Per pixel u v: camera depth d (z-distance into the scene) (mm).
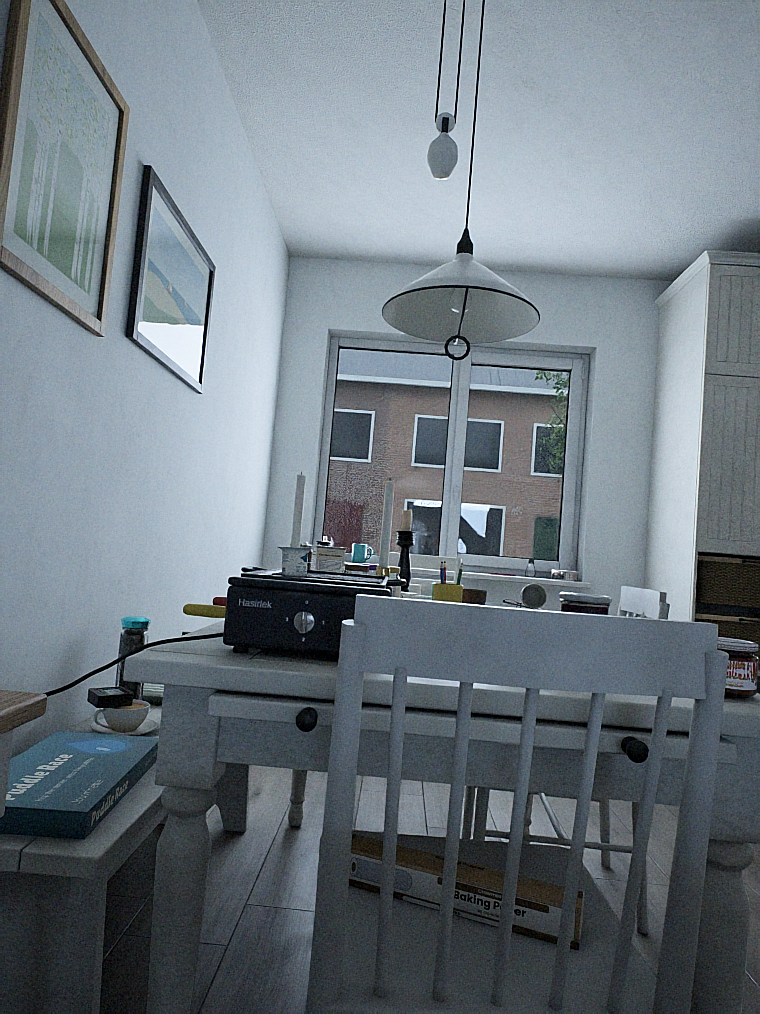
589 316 3709
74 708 1604
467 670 663
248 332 2981
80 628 1602
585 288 3720
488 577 3561
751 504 3022
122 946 1490
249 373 3059
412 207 3146
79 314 1435
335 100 2438
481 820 1766
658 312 3697
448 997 715
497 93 2332
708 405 3057
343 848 682
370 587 992
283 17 2073
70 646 1559
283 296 3688
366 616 676
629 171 2723
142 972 1408
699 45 2049
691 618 2999
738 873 902
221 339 2575
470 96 2359
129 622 1684
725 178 2717
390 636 673
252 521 3364
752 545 3010
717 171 2675
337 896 684
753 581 3052
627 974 782
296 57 2239
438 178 1674
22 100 1196
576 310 3714
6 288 1210
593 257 3500
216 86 2279
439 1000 706
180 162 2006
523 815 685
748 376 3062
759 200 2853
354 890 923
